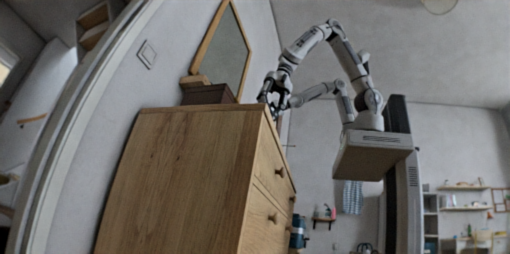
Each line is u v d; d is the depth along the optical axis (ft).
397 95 3.468
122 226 1.666
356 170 3.665
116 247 1.591
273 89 2.628
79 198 1.598
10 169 7.081
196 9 3.187
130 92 2.158
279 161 2.526
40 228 1.176
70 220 1.489
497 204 6.994
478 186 7.330
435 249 7.031
